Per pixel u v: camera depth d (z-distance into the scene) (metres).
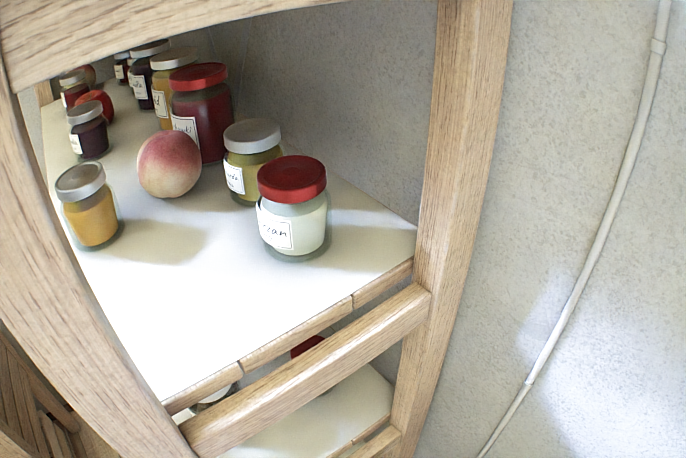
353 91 0.470
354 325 0.365
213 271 0.385
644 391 0.300
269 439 0.553
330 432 0.566
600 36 0.234
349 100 0.482
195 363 0.305
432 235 0.363
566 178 0.307
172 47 0.909
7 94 0.103
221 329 0.333
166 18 0.135
